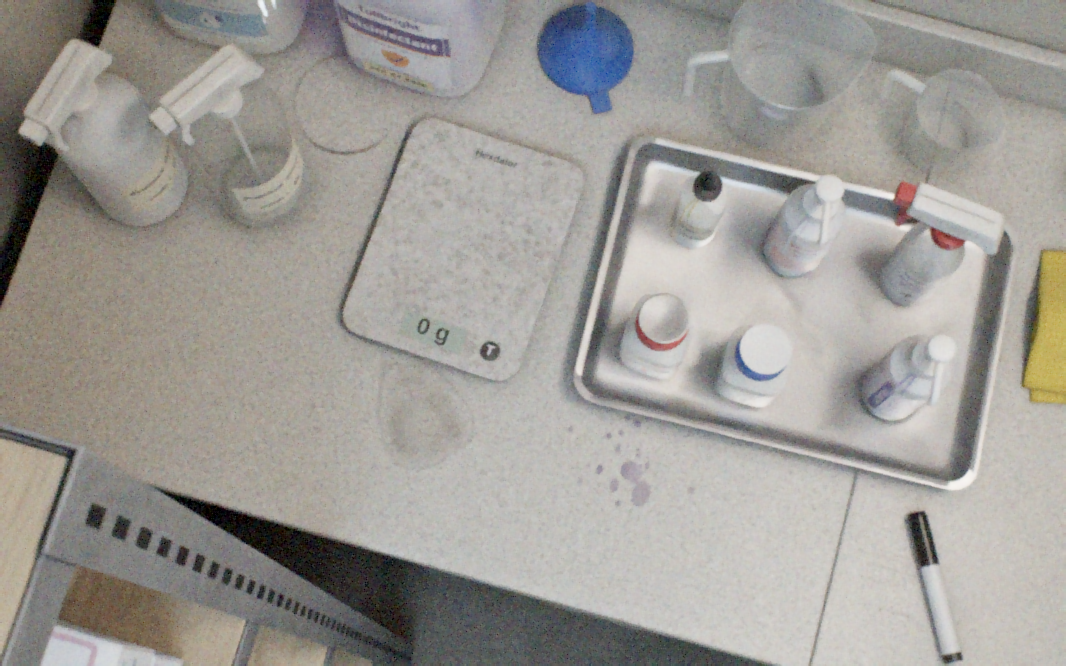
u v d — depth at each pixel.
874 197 1.472
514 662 2.284
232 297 1.474
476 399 1.454
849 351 1.464
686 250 1.484
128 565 0.631
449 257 1.466
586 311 1.474
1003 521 1.432
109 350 1.462
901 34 1.462
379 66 1.484
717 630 1.409
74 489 0.537
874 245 1.487
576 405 1.454
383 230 1.471
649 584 1.418
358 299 1.456
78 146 1.310
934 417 1.450
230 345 1.464
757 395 1.398
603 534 1.428
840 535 1.430
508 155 1.488
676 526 1.430
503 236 1.470
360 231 1.489
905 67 1.525
